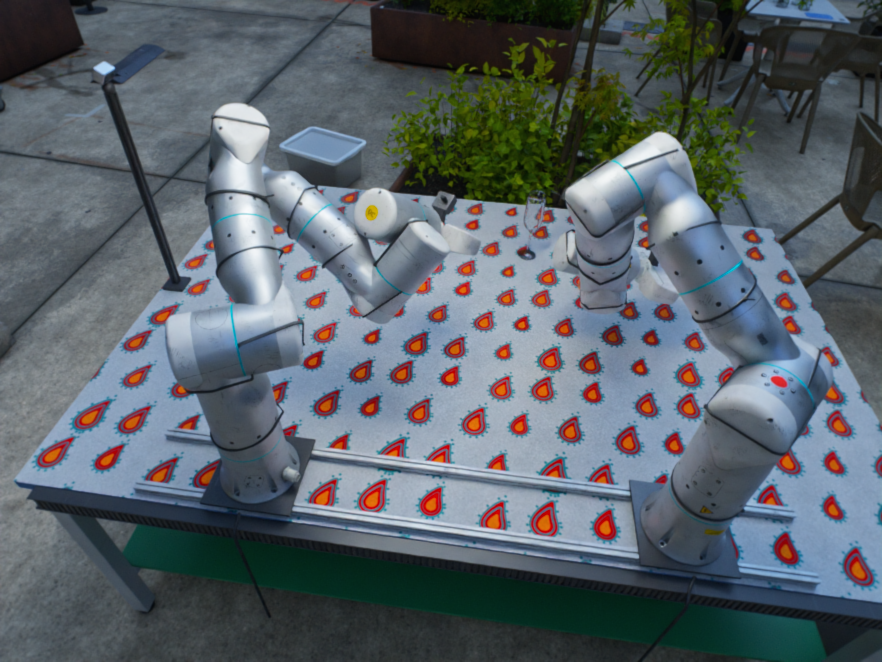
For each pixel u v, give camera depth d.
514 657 1.606
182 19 6.077
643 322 1.580
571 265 1.337
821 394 0.841
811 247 3.197
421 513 1.134
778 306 1.650
